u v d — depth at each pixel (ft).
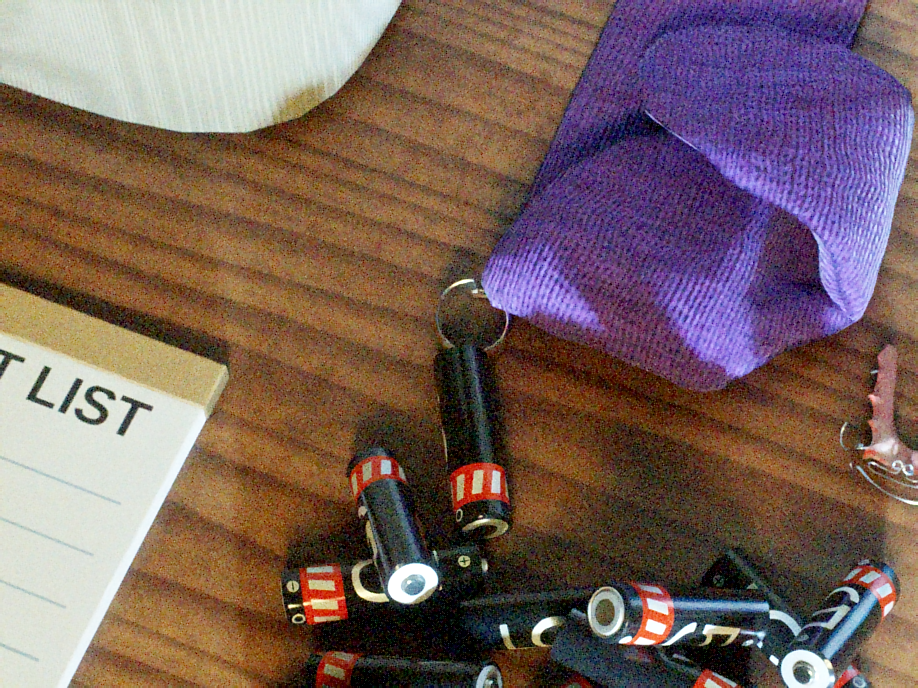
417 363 2.015
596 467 1.970
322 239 2.073
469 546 1.889
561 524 1.945
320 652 1.847
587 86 2.122
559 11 2.193
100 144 2.120
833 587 1.920
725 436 1.984
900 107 2.063
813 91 2.046
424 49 2.171
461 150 2.118
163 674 1.880
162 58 2.008
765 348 1.968
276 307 2.040
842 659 1.776
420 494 1.957
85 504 1.928
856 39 2.180
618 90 2.118
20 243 2.070
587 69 2.144
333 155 2.115
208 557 1.929
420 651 1.891
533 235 1.978
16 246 2.069
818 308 1.986
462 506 1.907
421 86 2.151
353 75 2.157
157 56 2.007
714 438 1.983
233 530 1.940
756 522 1.947
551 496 1.957
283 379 2.007
